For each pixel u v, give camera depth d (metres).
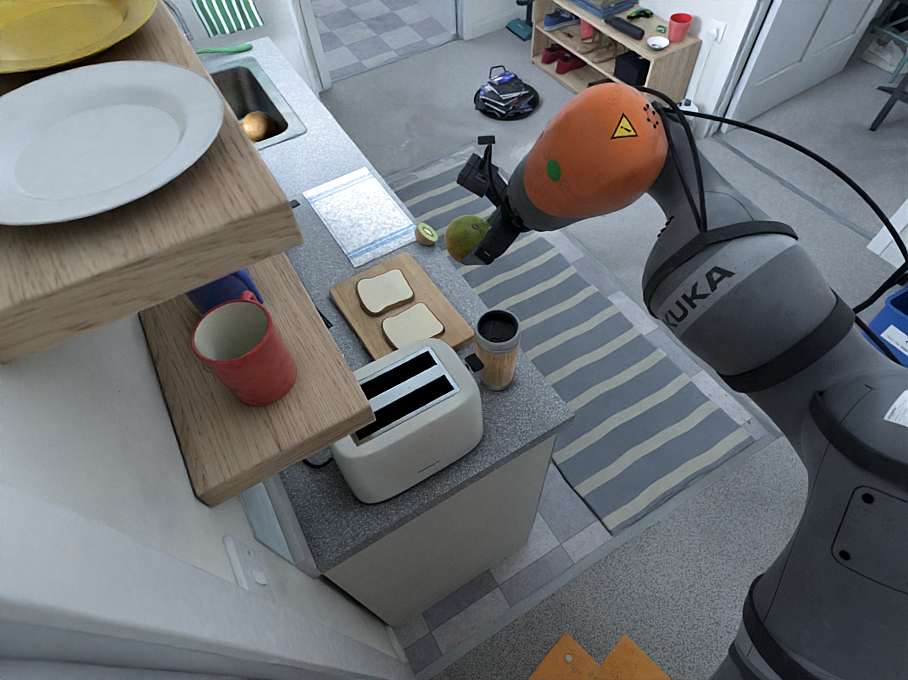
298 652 0.568
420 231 1.239
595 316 2.258
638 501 1.803
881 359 0.481
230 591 0.464
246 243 0.351
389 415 0.850
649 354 2.132
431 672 1.559
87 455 0.375
